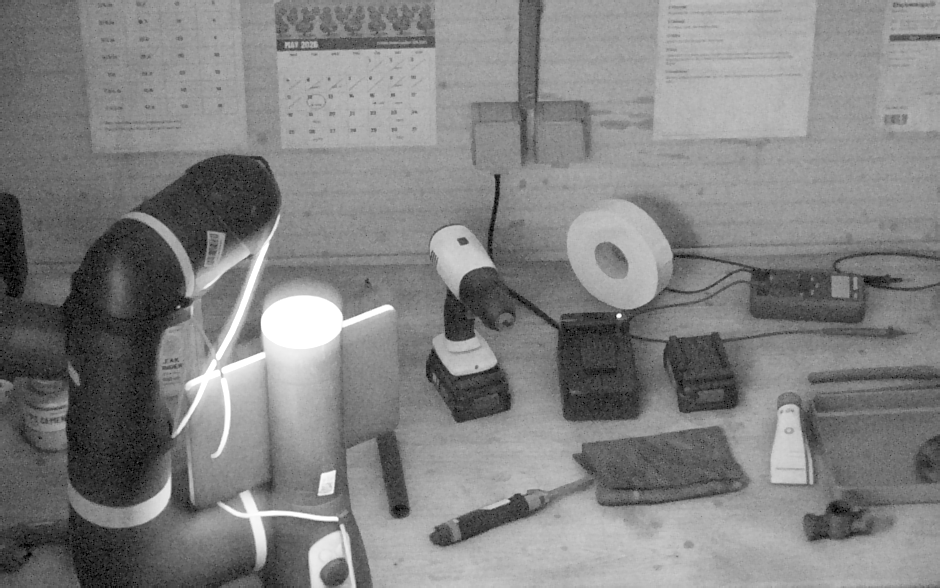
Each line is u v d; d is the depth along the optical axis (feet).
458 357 11.339
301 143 11.897
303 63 11.663
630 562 10.585
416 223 12.176
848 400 11.314
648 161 12.033
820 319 11.878
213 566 9.396
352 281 12.166
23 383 11.552
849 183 12.143
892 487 10.803
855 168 12.097
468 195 12.100
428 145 11.939
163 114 11.783
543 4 11.551
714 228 12.255
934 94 11.879
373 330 9.283
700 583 10.482
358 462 11.102
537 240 12.255
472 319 11.303
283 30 11.565
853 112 11.926
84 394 8.725
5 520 10.808
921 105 11.909
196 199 8.628
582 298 12.051
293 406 9.043
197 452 9.095
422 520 10.798
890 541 10.682
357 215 12.138
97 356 8.583
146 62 11.629
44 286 12.143
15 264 11.812
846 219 12.255
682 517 10.808
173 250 8.499
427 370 11.535
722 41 11.681
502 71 11.735
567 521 10.790
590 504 10.876
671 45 11.683
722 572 10.534
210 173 8.701
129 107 11.756
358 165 11.985
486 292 10.867
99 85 11.686
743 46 11.700
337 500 9.328
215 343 11.783
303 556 9.408
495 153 11.643
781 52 11.725
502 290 10.893
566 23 11.609
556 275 12.199
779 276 11.989
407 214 12.146
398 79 11.728
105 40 11.559
